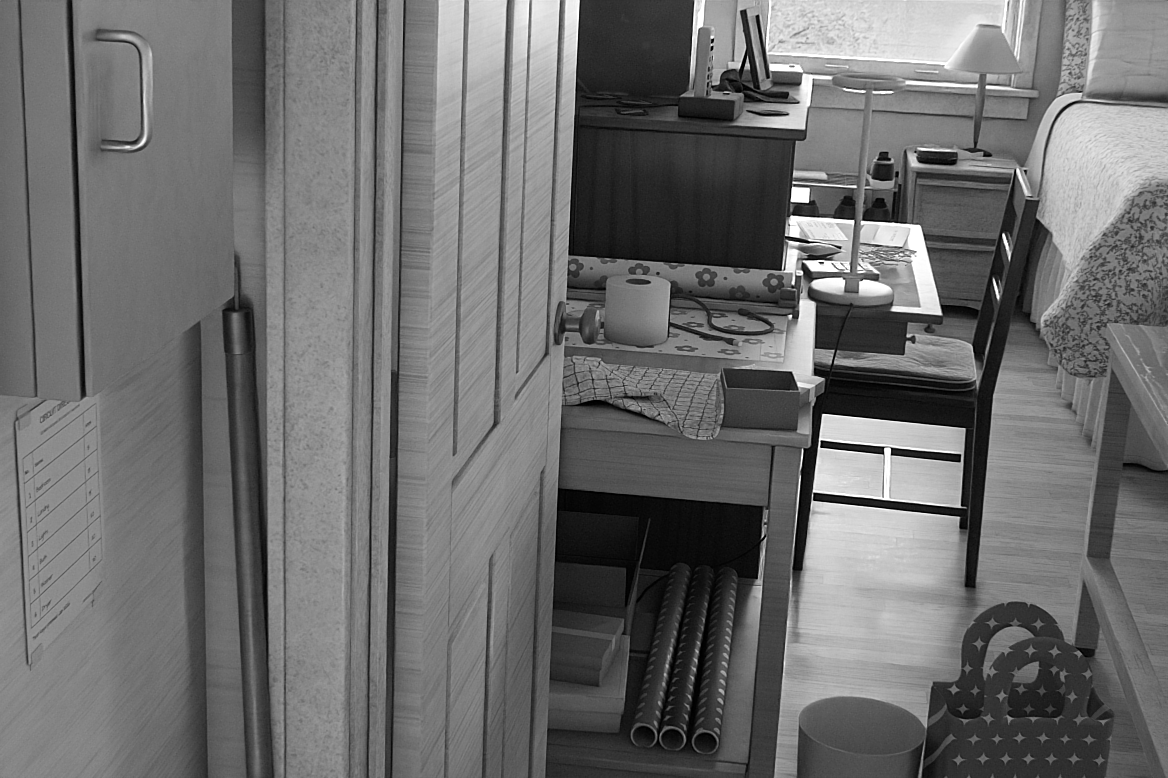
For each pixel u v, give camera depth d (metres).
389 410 1.747
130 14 1.189
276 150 1.584
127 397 1.495
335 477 1.668
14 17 1.111
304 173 1.592
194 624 1.717
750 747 2.803
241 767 1.790
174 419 1.615
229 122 1.409
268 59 1.562
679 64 3.732
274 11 1.550
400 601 1.855
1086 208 5.406
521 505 2.402
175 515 1.638
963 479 4.427
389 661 2.617
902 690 3.575
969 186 6.404
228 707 1.773
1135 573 4.235
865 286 3.576
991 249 6.455
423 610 1.855
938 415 4.002
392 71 1.645
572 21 2.409
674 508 3.653
